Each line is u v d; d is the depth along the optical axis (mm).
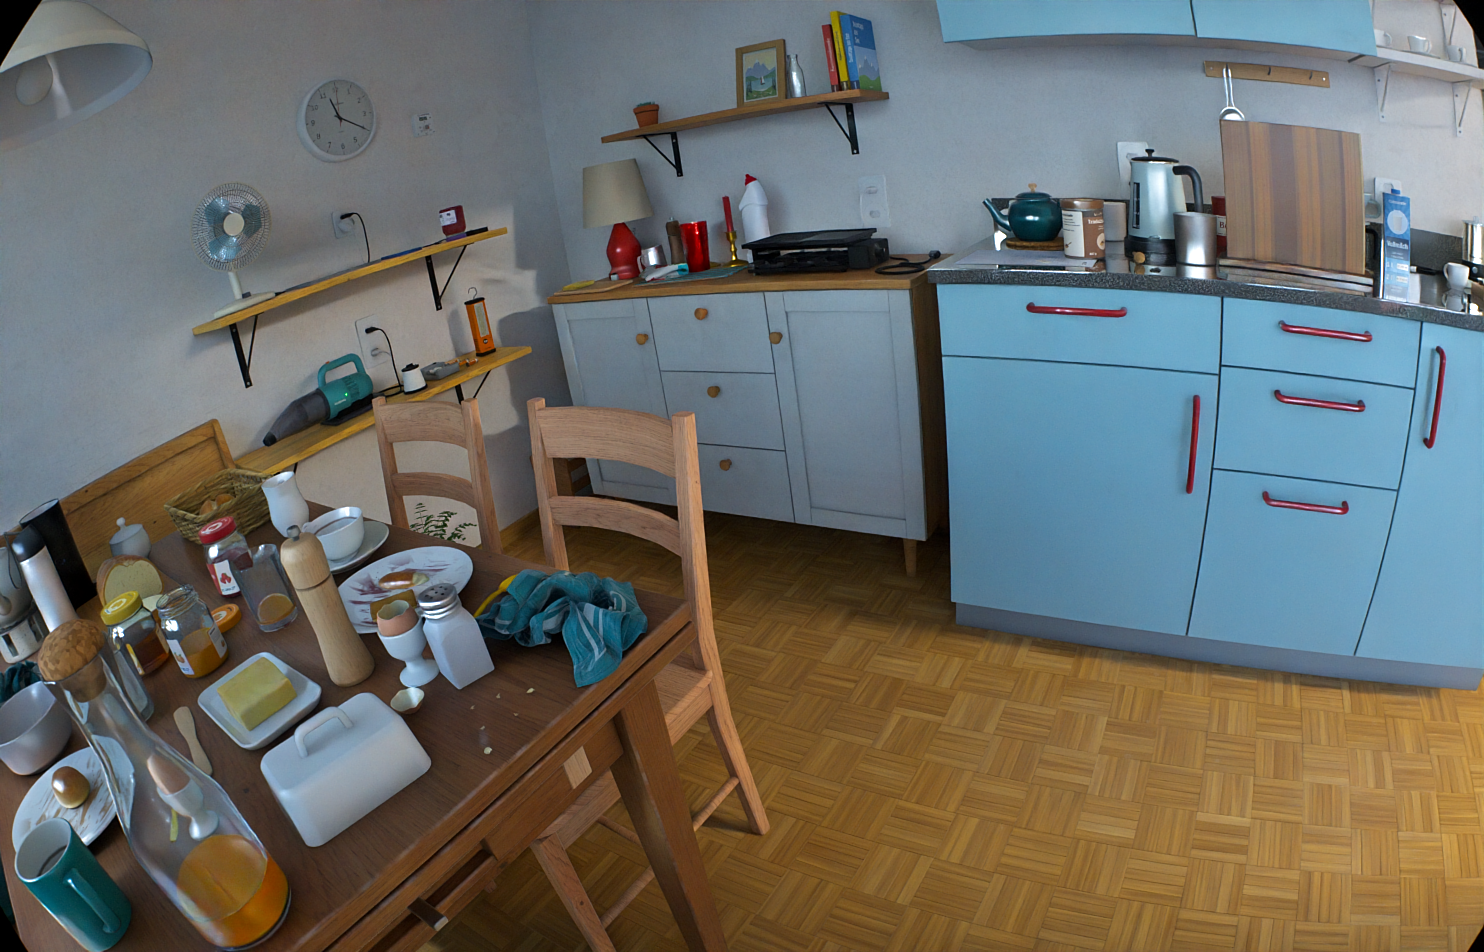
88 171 1222
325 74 1787
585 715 668
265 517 1178
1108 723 1464
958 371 1567
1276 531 1304
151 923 390
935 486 2038
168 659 782
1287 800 1116
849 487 2085
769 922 1171
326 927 424
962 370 1561
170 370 1566
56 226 1179
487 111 2360
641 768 816
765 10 1988
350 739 542
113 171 1289
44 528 870
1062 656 1704
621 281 2317
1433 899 750
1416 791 982
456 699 675
